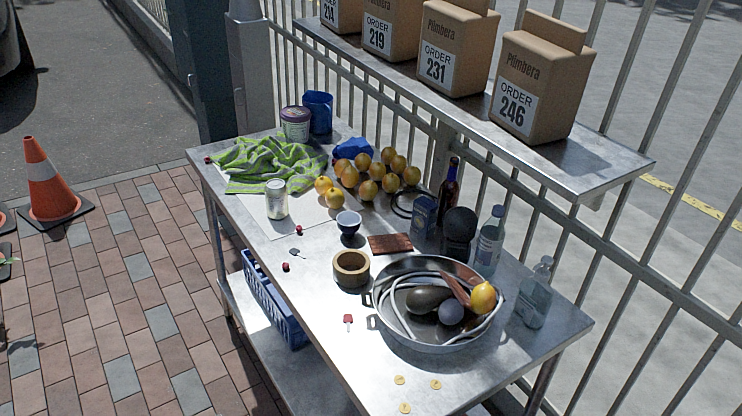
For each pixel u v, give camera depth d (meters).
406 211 1.575
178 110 3.971
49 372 2.050
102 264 2.560
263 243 1.422
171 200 3.025
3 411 1.905
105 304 2.351
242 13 2.157
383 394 1.058
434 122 1.703
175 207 2.971
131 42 5.123
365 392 1.060
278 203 1.462
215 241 2.029
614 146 1.108
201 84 2.652
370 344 1.160
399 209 1.587
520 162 1.042
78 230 2.761
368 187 1.559
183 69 2.809
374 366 1.113
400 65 1.431
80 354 2.125
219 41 2.586
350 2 1.557
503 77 1.101
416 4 1.367
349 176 1.616
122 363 2.101
